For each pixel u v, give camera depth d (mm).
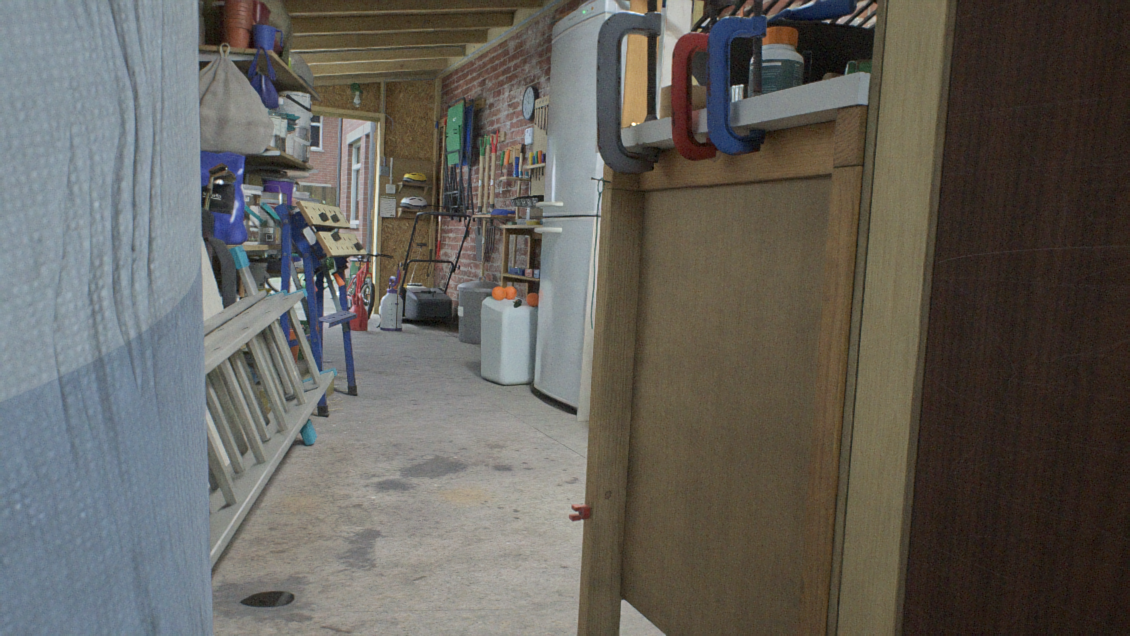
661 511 1334
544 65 5884
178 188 148
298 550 2023
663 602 1324
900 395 821
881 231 848
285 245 3449
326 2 5223
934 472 781
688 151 1143
